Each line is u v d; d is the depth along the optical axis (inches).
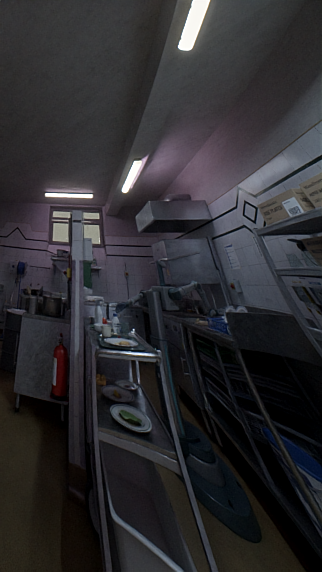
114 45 74.45
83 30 71.56
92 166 148.52
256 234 53.28
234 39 64.95
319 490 40.16
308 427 54.71
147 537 32.07
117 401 40.72
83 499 40.52
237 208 84.70
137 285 160.71
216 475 47.75
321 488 40.36
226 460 54.66
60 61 82.91
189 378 68.68
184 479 28.04
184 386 71.68
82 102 99.46
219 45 67.73
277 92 64.16
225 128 94.65
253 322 52.34
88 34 72.49
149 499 35.76
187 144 115.65
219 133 99.47
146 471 37.71
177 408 54.93
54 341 74.05
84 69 84.51
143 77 83.71
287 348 47.69
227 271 87.45
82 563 34.80
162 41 63.03
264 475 45.85
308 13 50.81
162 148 121.57
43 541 35.62
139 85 87.21
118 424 34.13
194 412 69.04
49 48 78.88
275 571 41.07
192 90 85.20
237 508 44.67
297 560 43.41
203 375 67.36
